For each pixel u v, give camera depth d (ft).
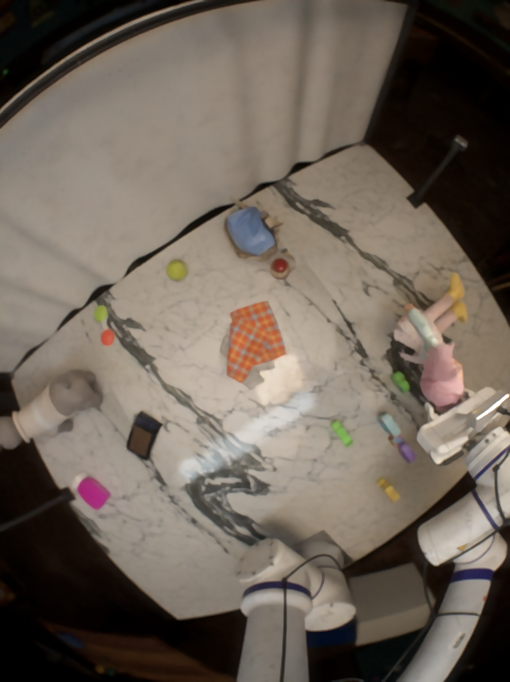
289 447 2.268
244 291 2.649
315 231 2.806
